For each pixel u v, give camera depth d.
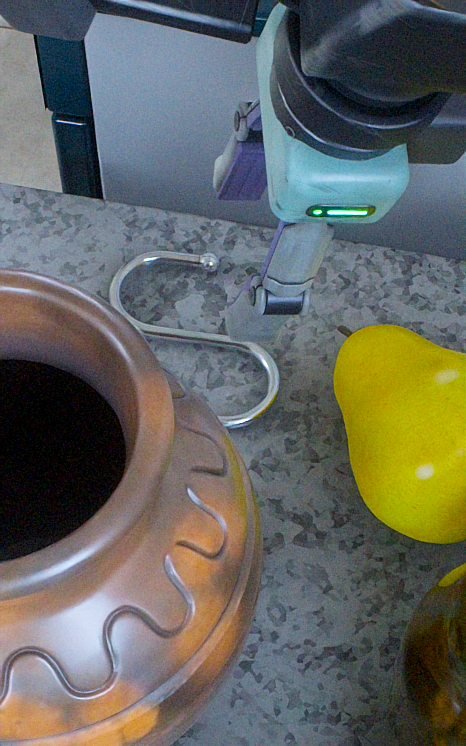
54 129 0.642
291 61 0.360
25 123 1.748
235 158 0.476
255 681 0.531
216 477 0.438
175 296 0.603
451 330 0.595
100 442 0.523
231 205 0.660
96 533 0.382
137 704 0.425
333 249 0.613
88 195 0.676
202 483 0.432
